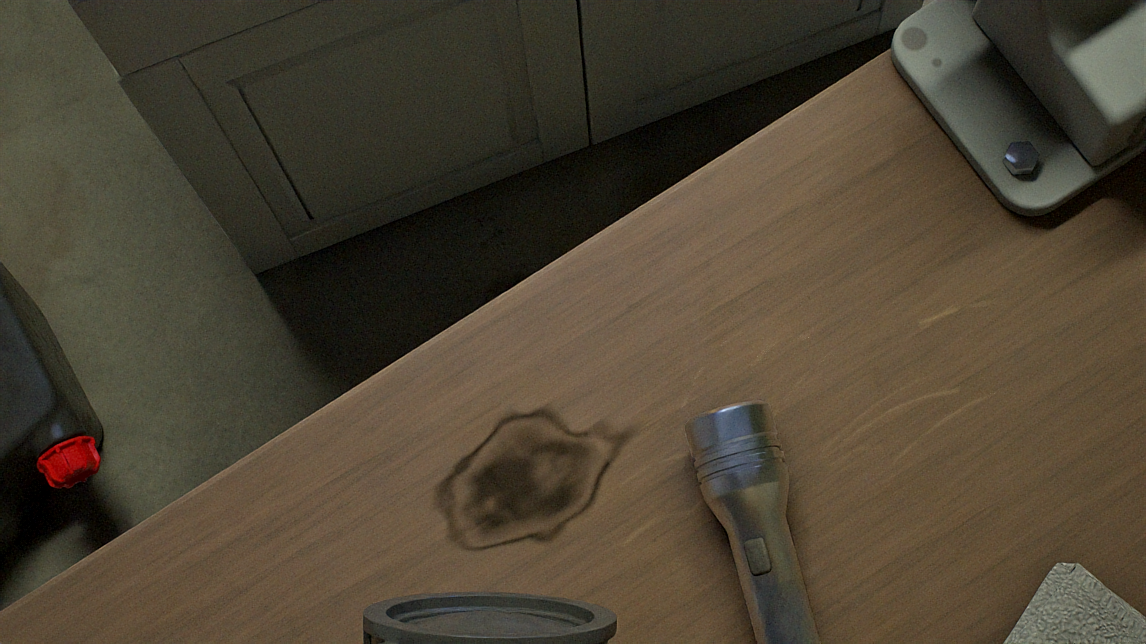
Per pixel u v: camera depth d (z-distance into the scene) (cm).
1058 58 89.1
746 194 95.1
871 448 91.3
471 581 90.1
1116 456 90.8
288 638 89.7
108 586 90.6
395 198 185.0
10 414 168.7
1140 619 87.2
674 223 94.8
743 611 89.3
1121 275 93.3
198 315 188.7
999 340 92.5
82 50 197.2
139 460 184.7
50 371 171.4
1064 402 91.6
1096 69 88.5
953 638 88.6
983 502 90.3
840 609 89.2
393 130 168.9
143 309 189.0
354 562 90.6
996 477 90.7
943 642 88.6
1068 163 93.5
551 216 190.3
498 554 90.4
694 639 89.0
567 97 177.6
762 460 87.2
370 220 187.6
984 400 91.7
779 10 177.7
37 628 90.2
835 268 93.9
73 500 183.8
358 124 164.7
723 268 94.1
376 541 90.8
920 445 91.2
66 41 197.5
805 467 91.1
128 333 188.4
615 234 94.7
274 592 90.3
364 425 92.4
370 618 76.2
